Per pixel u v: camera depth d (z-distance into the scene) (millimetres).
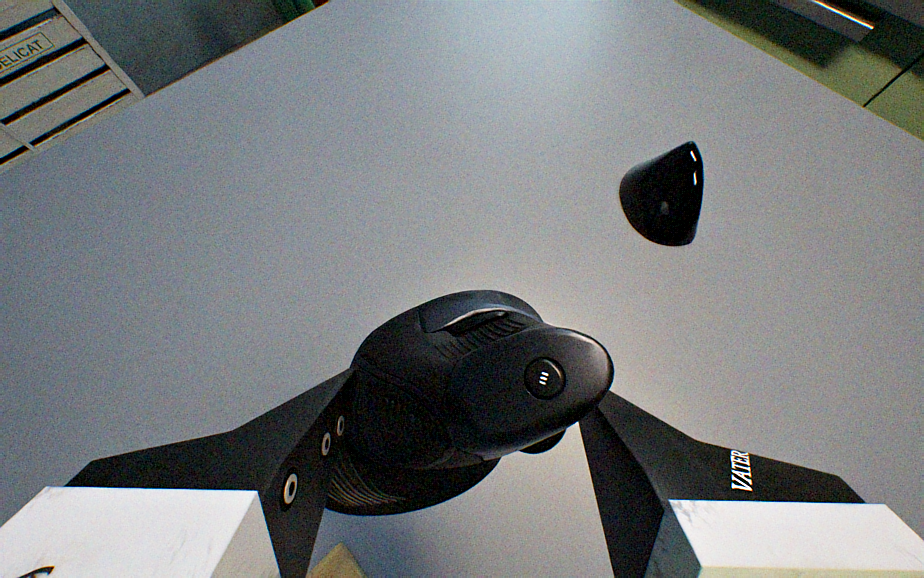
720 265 427
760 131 502
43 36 1051
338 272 421
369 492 151
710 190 466
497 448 94
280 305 406
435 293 412
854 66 662
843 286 418
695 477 77
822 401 372
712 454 84
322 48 557
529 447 118
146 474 76
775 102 522
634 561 82
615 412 103
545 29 576
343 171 473
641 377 380
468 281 418
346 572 308
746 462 81
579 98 522
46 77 1106
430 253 431
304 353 387
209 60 1763
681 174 398
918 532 331
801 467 80
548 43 564
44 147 1202
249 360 384
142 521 65
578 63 548
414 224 445
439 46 560
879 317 405
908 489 343
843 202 460
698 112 514
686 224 420
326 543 325
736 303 410
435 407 105
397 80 533
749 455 84
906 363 386
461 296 144
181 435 357
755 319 403
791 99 524
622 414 102
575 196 461
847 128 505
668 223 421
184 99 517
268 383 375
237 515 66
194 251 430
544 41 565
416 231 441
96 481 74
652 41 567
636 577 81
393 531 329
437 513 334
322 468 102
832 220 450
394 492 153
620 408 105
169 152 483
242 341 391
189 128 498
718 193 464
